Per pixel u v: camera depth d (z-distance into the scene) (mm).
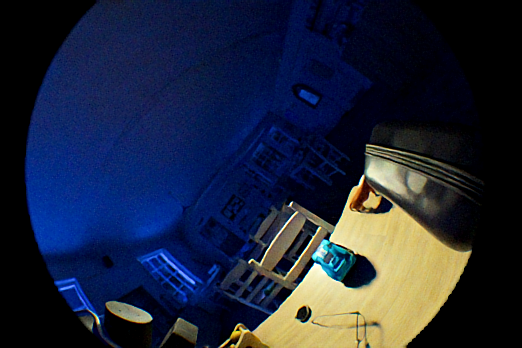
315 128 5174
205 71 1616
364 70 1165
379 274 129
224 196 4871
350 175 1710
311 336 120
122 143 1099
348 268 195
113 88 662
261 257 1820
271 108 5776
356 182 1460
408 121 73
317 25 1777
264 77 3346
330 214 1643
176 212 3562
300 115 5120
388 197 102
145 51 707
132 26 377
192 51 1195
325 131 4895
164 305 1279
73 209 552
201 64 1463
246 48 1890
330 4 1094
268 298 796
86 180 734
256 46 2079
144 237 2440
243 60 2145
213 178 4878
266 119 5922
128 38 444
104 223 1144
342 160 2286
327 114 4172
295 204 576
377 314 66
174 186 2812
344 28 840
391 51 639
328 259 234
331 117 4154
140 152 1482
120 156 1146
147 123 1326
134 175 1548
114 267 1117
